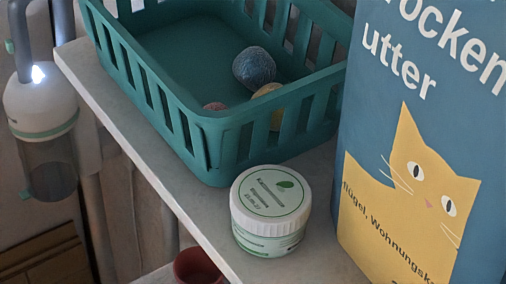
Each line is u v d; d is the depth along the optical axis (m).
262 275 0.639
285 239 0.634
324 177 0.712
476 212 0.485
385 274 0.607
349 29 0.698
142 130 0.746
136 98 0.748
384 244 0.590
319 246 0.660
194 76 0.793
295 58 0.773
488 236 0.493
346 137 0.588
